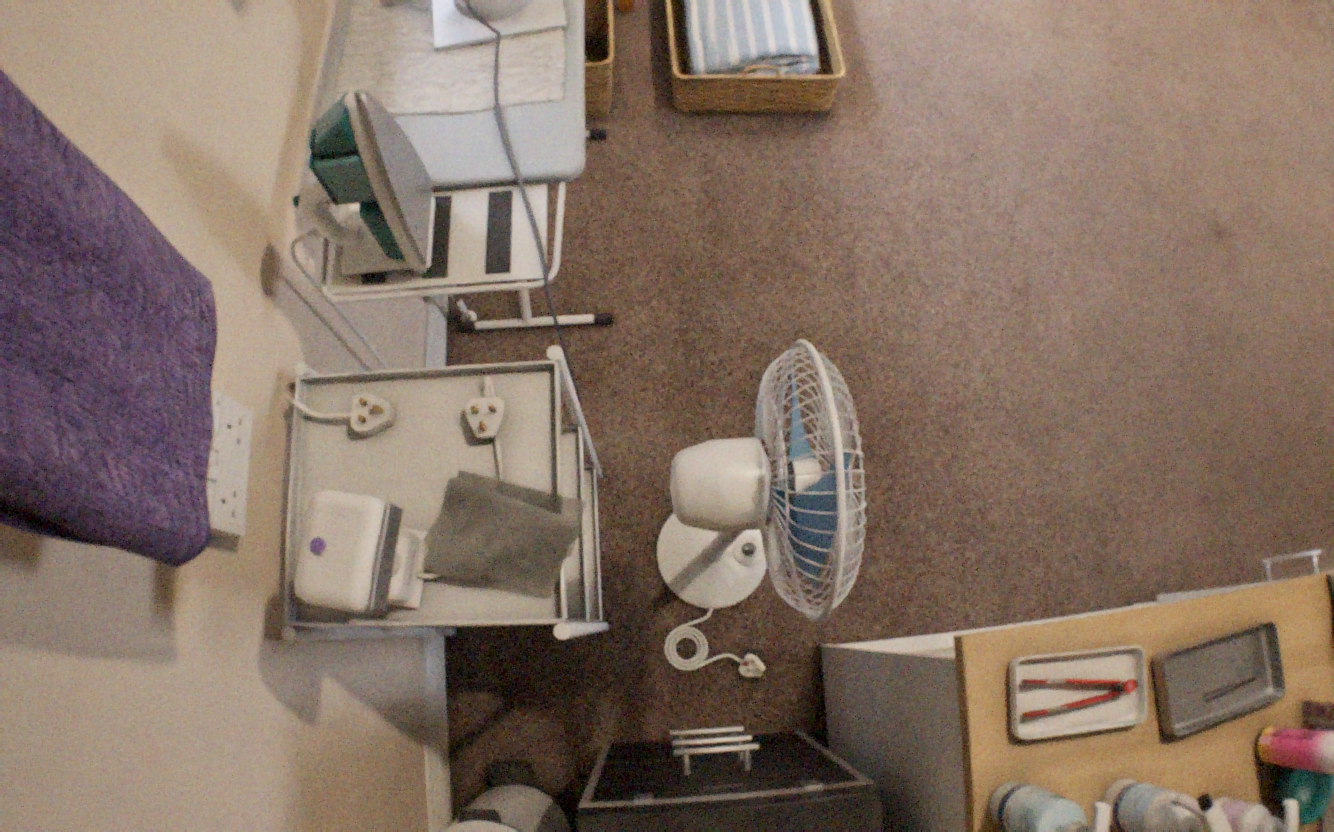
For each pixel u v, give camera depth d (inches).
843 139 77.56
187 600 26.99
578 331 70.97
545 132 36.87
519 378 37.41
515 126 36.97
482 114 37.17
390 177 28.58
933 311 72.27
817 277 72.95
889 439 68.68
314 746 36.98
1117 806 29.81
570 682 62.44
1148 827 27.15
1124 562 65.75
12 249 12.02
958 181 76.55
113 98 22.30
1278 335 72.89
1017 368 70.86
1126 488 67.74
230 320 31.90
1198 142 79.90
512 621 33.41
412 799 51.68
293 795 33.61
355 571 24.74
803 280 72.83
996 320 72.19
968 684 32.95
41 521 14.35
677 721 61.72
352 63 38.13
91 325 14.54
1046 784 31.61
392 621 34.06
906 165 76.88
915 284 73.02
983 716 32.54
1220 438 69.33
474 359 70.06
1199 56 84.28
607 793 41.02
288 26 36.61
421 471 36.05
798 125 77.90
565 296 71.92
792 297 72.31
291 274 38.60
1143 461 68.51
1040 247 74.67
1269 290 74.47
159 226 25.97
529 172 36.24
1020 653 33.34
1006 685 32.93
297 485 35.61
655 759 51.33
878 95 79.41
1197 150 79.53
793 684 62.68
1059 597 64.85
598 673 62.70
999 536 66.36
